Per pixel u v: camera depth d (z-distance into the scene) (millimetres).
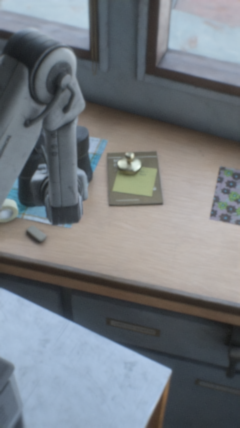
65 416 911
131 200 1224
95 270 1103
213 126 1368
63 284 1107
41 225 1180
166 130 1391
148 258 1124
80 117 1424
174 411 1430
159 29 1236
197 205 1222
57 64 572
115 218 1195
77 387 944
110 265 1112
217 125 1361
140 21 1231
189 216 1200
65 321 1029
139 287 1049
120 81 1384
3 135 580
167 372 963
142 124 1406
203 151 1340
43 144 850
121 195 1234
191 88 1303
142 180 1264
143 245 1146
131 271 1102
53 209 767
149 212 1207
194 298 1032
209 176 1283
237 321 1045
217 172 1292
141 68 1319
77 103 655
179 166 1304
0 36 1427
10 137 589
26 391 939
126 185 1253
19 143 606
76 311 1178
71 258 1123
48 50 564
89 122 1410
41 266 1082
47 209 774
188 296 1034
